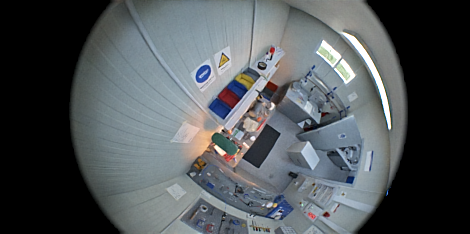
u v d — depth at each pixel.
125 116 0.138
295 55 1.355
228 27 0.351
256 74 0.904
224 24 0.314
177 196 0.562
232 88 0.869
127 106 0.141
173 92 0.371
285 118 2.569
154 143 0.371
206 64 0.451
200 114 0.730
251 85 0.880
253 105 1.800
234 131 1.615
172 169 0.719
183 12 0.116
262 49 0.924
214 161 1.390
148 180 0.325
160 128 0.389
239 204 1.046
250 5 0.262
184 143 0.733
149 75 0.198
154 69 0.206
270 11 0.407
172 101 0.395
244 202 1.061
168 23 0.114
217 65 0.535
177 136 0.584
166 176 0.636
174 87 0.360
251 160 2.172
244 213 0.865
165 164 0.558
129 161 0.152
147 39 0.089
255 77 0.918
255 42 0.691
